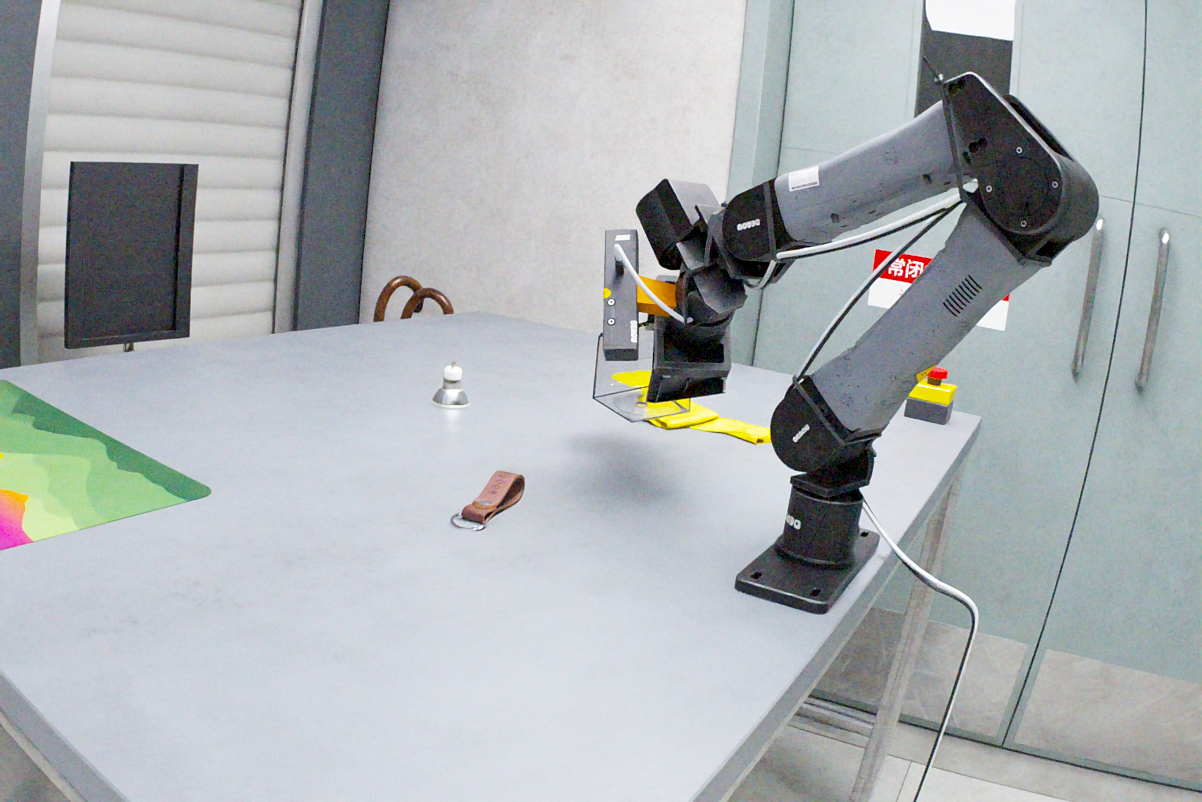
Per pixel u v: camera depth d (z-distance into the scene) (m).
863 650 1.928
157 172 1.436
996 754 1.759
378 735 0.434
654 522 0.789
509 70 2.011
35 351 1.539
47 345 1.591
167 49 1.683
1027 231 0.521
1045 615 1.705
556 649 0.549
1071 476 1.650
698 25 1.770
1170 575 1.551
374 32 2.144
